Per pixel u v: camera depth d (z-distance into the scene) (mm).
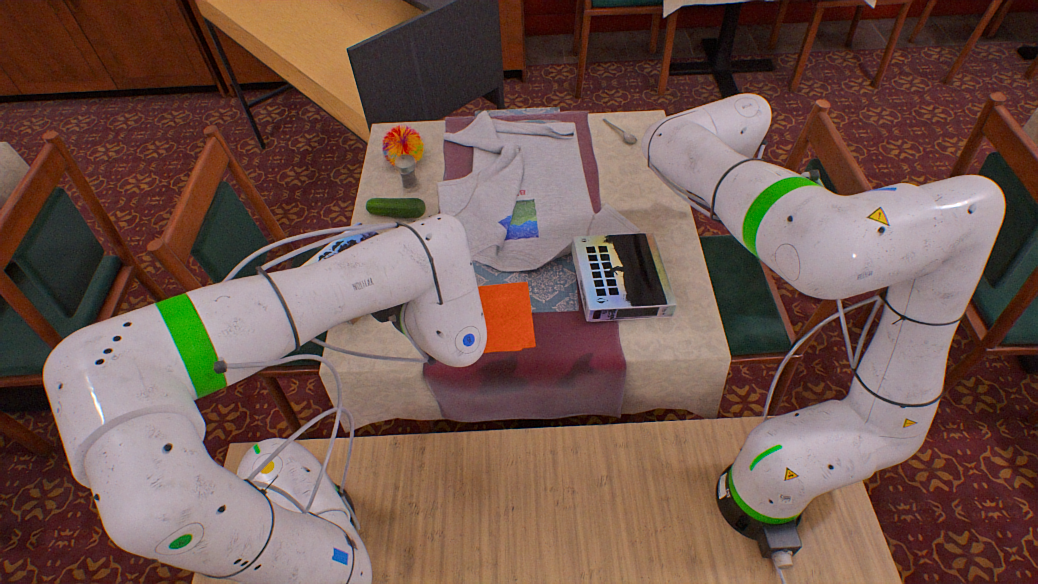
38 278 1460
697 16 3353
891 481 1803
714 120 1102
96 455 600
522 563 1128
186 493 582
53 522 1835
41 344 1651
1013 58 3096
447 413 1339
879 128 2801
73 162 1578
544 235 1428
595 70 3188
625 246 1340
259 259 1636
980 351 1575
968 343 2081
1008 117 1414
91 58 2982
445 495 1213
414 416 1369
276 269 2426
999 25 3290
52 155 1508
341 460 1268
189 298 732
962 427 1896
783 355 1571
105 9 2794
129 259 1848
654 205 1482
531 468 1240
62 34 2882
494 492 1213
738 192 880
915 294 855
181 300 725
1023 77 2994
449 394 1261
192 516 586
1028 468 1809
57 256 1519
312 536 809
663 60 2874
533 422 1938
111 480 581
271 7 2189
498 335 1261
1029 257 1689
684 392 1308
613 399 1290
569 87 3104
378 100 1728
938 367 918
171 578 1722
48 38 2895
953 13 3361
